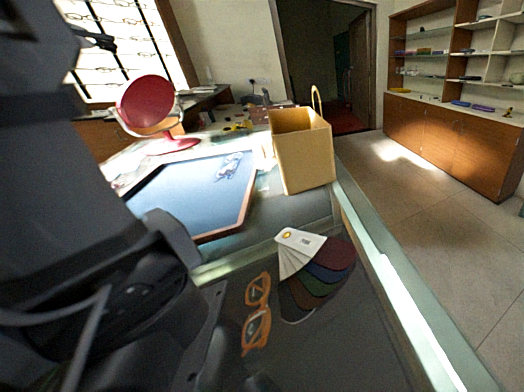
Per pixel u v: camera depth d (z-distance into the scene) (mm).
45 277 103
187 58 1487
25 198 90
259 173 742
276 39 1836
